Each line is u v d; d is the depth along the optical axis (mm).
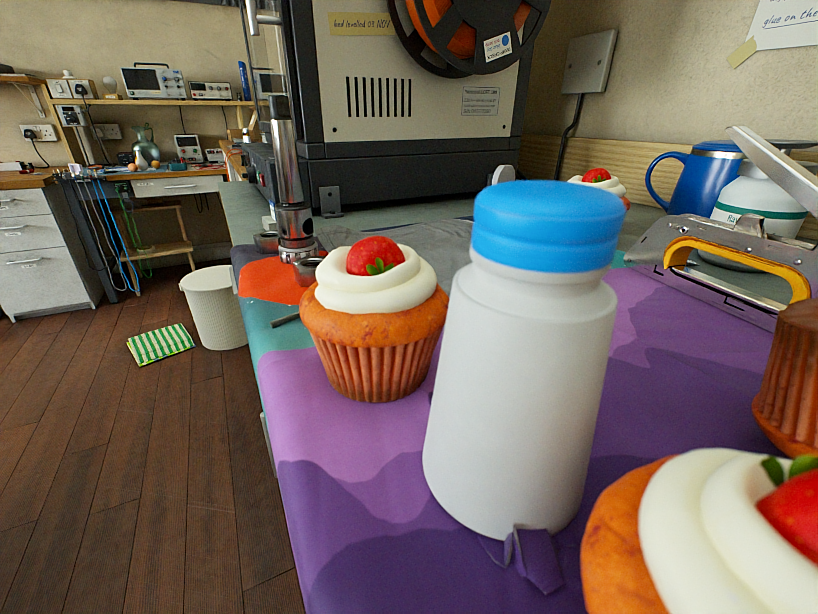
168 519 1054
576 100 672
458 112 546
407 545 121
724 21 468
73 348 1823
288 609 862
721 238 262
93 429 1354
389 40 466
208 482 1160
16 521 1049
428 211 546
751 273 334
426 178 567
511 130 598
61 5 2044
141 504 1094
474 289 104
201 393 1530
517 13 449
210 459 1237
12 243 1896
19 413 1427
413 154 543
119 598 882
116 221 2318
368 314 154
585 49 621
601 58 600
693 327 247
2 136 2154
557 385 98
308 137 471
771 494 65
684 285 292
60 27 2076
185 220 2738
